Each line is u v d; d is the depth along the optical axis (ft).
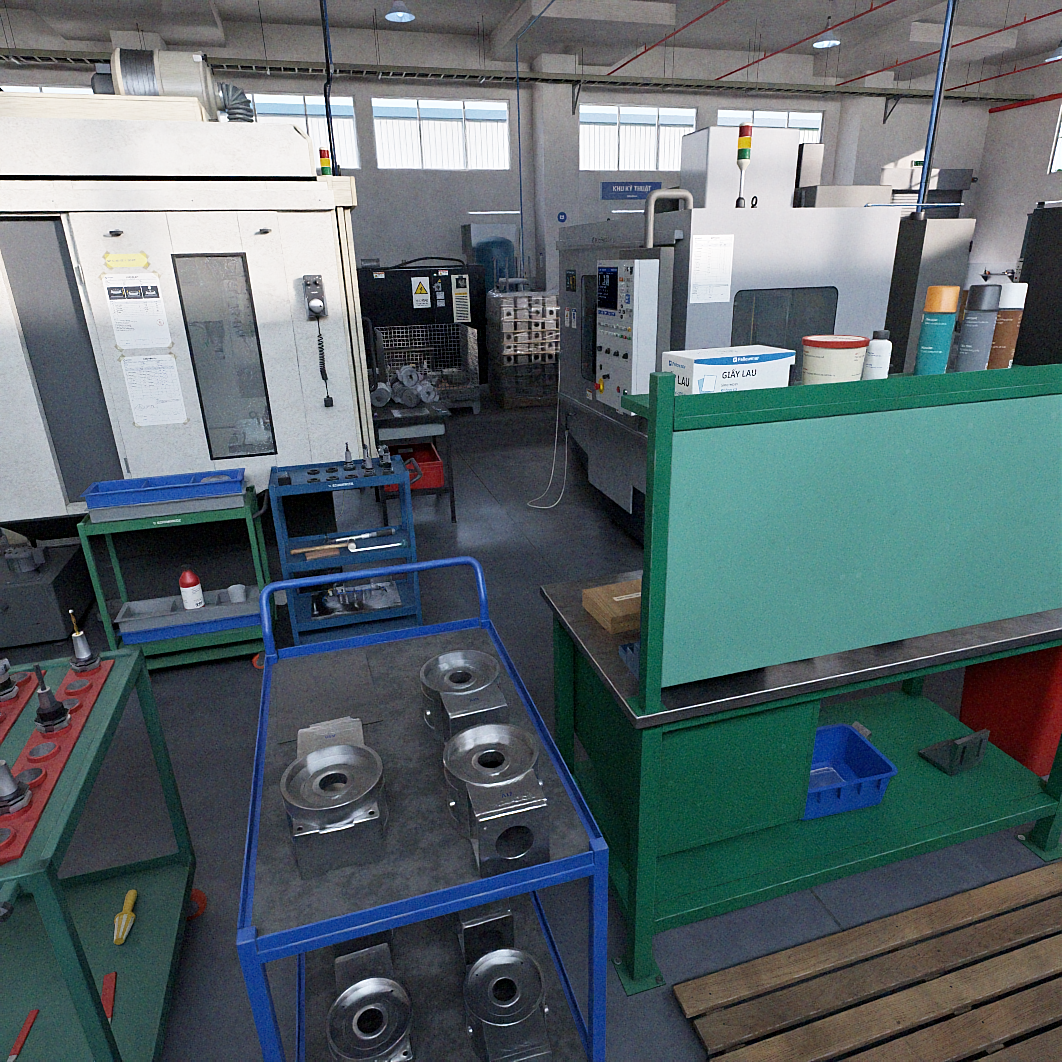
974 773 7.468
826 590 5.108
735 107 55.786
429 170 50.944
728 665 5.079
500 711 4.724
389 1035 4.724
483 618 6.548
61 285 9.644
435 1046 5.006
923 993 5.765
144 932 6.110
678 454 4.380
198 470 10.720
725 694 5.221
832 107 57.929
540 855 3.968
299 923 3.685
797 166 13.909
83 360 10.014
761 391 4.392
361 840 3.965
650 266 10.526
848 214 11.326
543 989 4.932
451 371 29.964
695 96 54.530
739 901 6.143
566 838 4.180
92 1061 5.126
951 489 5.128
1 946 6.017
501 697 4.808
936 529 5.217
